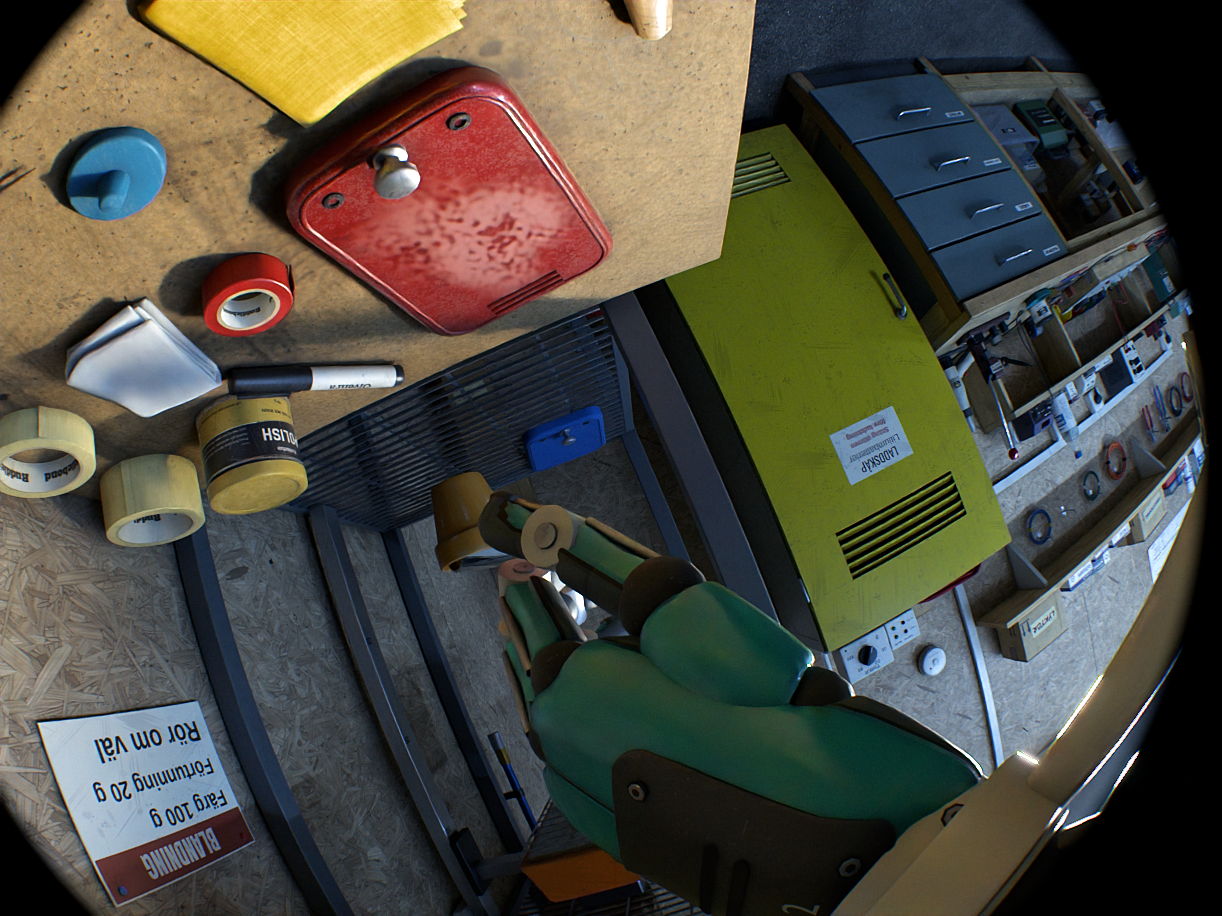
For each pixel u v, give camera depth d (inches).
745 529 68.91
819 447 52.86
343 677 30.32
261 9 5.59
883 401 52.67
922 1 43.54
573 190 12.27
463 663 50.22
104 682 14.03
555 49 8.85
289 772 21.55
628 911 27.91
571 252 14.68
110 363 10.60
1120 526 52.24
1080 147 72.09
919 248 50.14
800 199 58.13
